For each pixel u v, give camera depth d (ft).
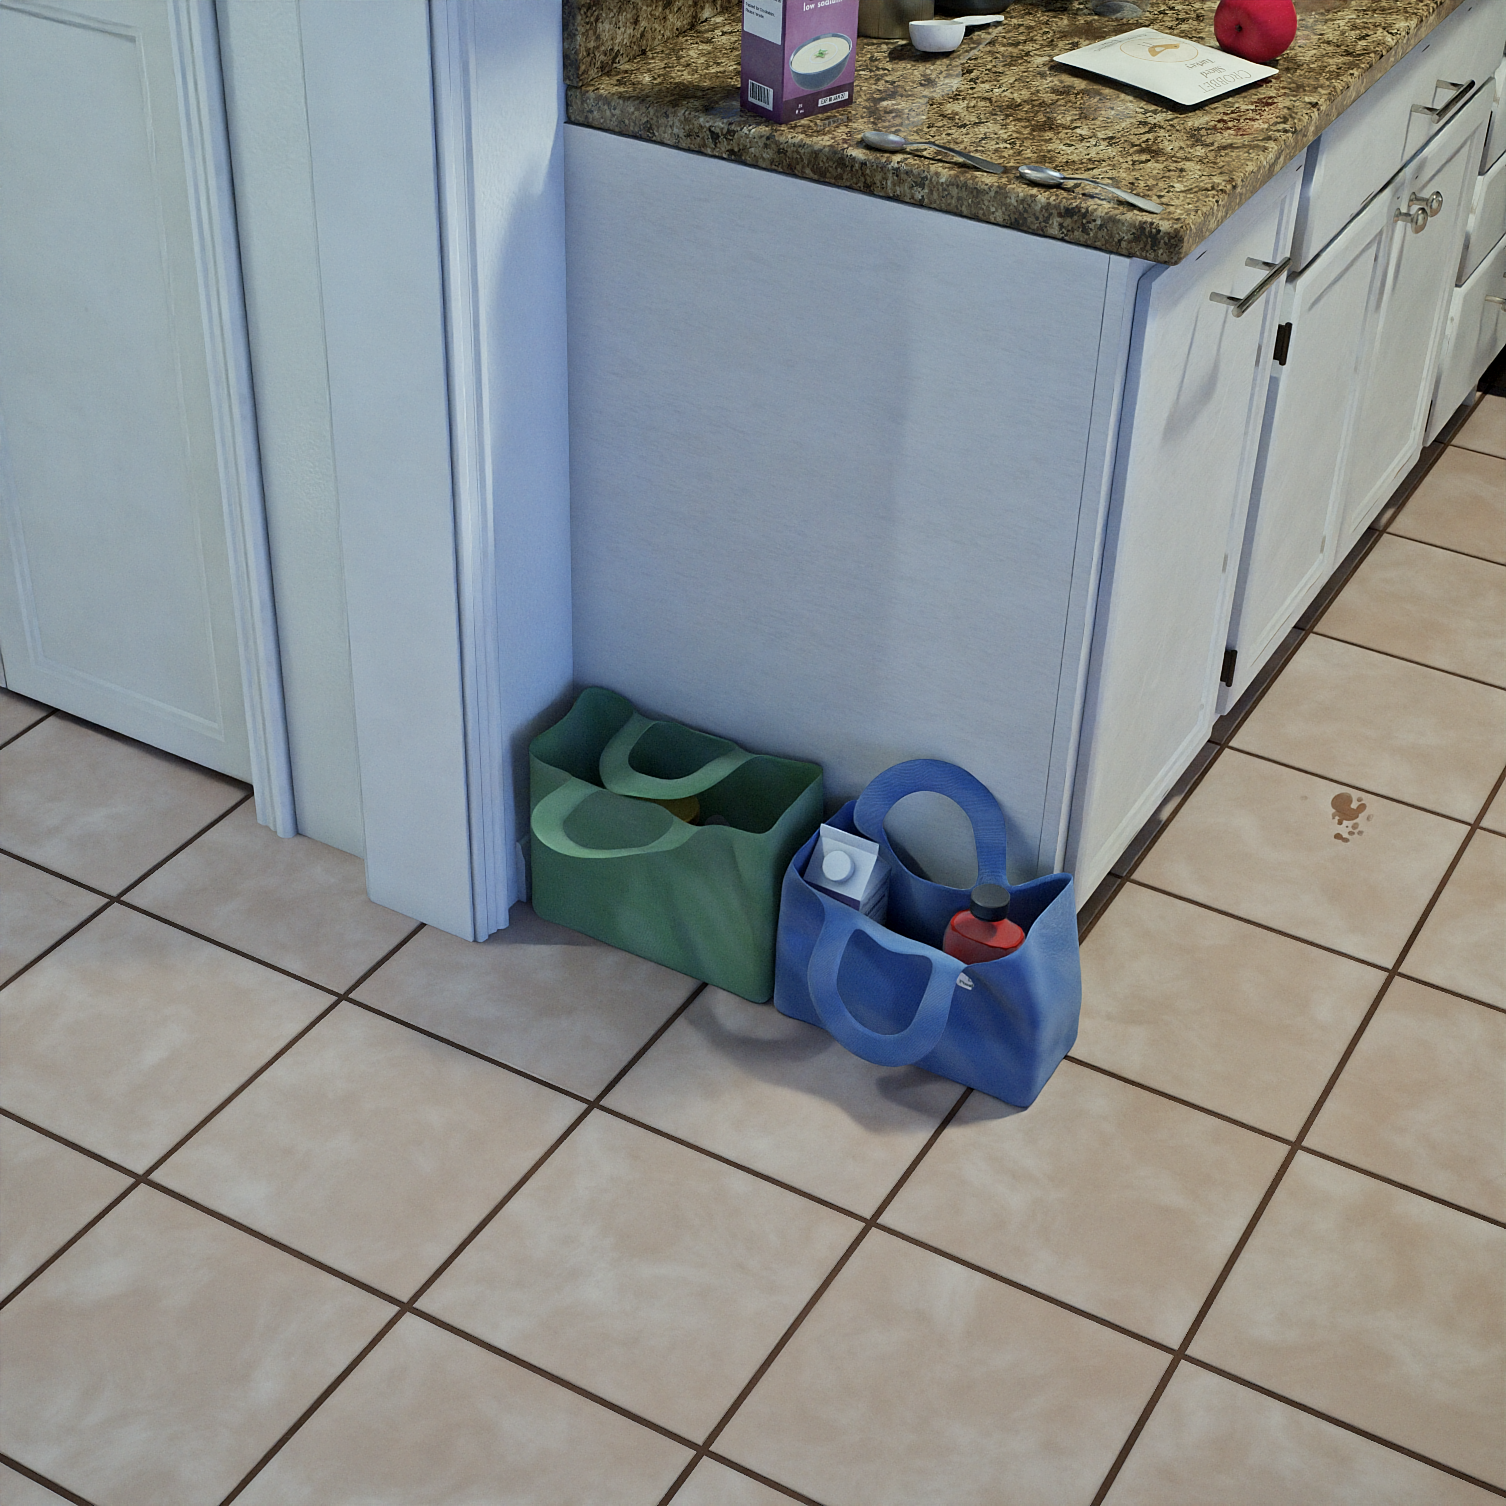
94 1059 8.320
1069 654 7.766
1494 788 9.882
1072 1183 7.967
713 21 8.199
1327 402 9.459
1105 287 7.059
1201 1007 8.707
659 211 7.718
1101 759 8.099
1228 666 9.372
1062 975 8.160
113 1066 8.294
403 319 7.552
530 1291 7.518
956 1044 8.217
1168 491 7.913
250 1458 6.970
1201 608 8.741
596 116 7.659
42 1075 8.248
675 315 7.888
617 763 8.531
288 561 8.662
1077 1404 7.216
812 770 8.508
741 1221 7.785
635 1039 8.481
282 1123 8.091
